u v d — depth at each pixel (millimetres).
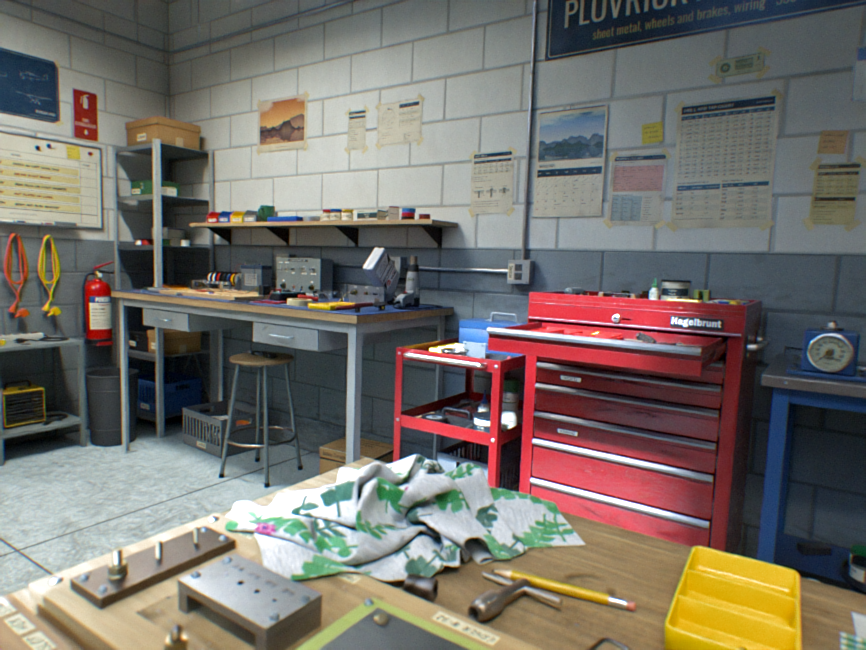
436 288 2903
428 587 427
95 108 3644
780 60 2035
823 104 1975
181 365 4164
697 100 2190
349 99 3134
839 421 2008
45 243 3453
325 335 2475
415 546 486
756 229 2109
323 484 649
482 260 2747
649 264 2325
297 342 2517
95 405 3410
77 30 3526
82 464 3151
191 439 3497
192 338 3827
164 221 4082
